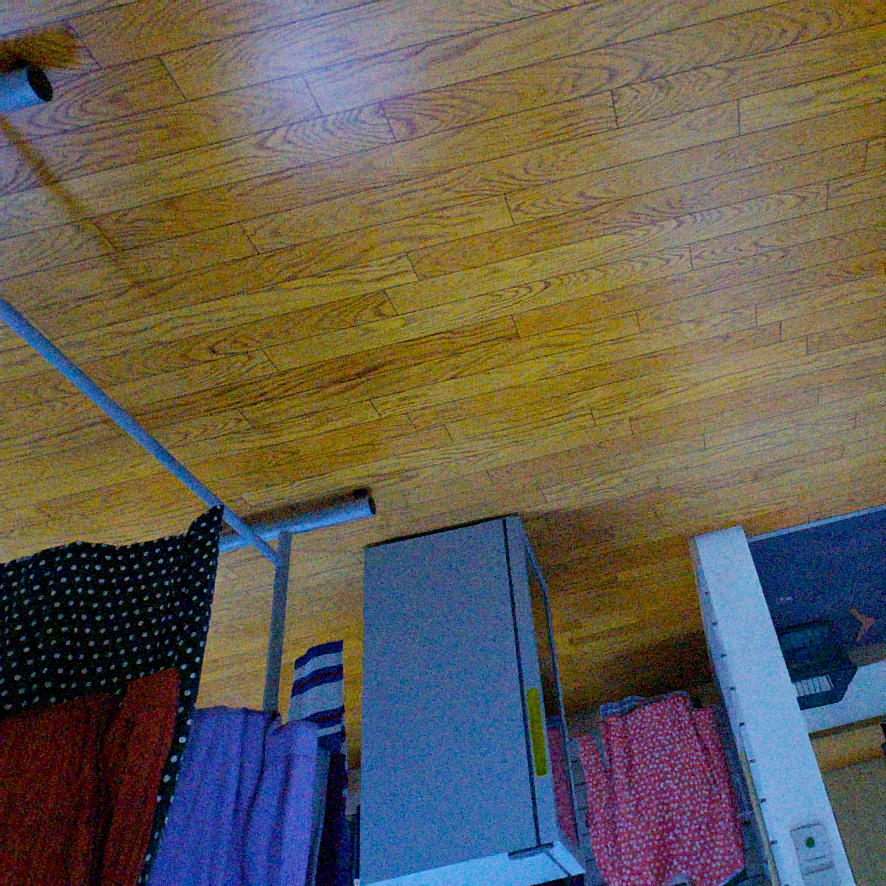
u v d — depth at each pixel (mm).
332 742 1811
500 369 1844
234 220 1418
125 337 1572
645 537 2584
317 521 2054
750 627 2430
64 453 1790
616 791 2822
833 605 3320
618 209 1556
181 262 1464
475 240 1549
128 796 975
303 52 1218
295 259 1505
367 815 1861
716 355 1949
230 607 2437
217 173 1343
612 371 1923
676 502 2451
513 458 2120
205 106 1253
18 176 1284
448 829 1827
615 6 1252
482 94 1323
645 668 3486
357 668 2940
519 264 1616
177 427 1793
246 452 1902
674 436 2180
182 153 1305
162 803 1063
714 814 2722
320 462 1982
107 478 1881
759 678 2337
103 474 1868
